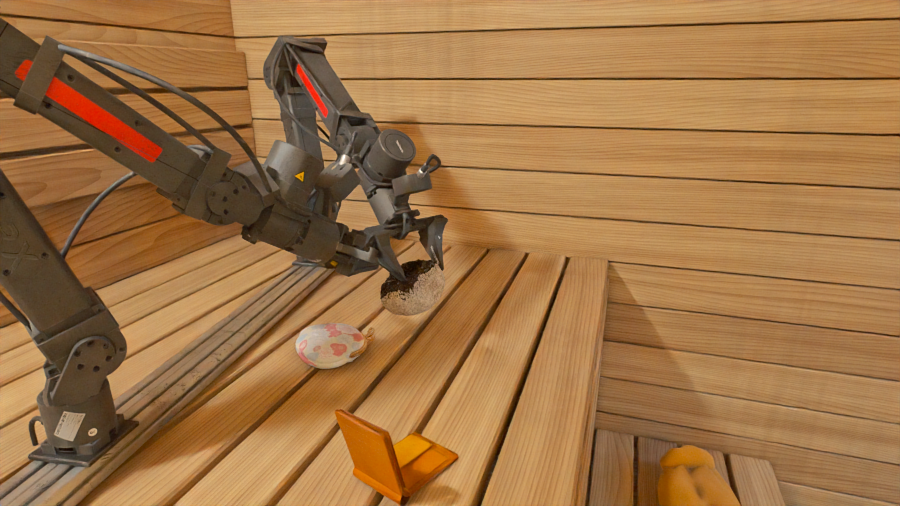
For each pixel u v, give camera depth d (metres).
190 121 1.218
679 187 1.139
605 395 1.338
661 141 1.124
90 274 1.056
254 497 0.534
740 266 1.149
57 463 0.535
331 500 0.530
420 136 1.287
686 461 1.123
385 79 1.292
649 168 1.147
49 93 0.459
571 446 0.607
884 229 1.046
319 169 0.637
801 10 0.984
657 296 1.223
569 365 0.777
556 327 0.895
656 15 1.058
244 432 0.638
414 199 1.341
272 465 0.578
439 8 1.184
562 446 0.607
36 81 0.448
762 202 1.099
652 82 1.096
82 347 0.509
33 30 0.913
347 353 0.761
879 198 1.033
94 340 0.514
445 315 0.940
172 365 0.723
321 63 0.954
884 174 1.019
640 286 1.229
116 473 0.567
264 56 1.353
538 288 1.060
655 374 1.281
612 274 1.241
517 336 0.864
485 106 1.217
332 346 0.761
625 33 1.085
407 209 0.852
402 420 0.653
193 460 0.586
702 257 1.167
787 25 0.997
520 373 0.760
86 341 0.510
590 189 1.199
